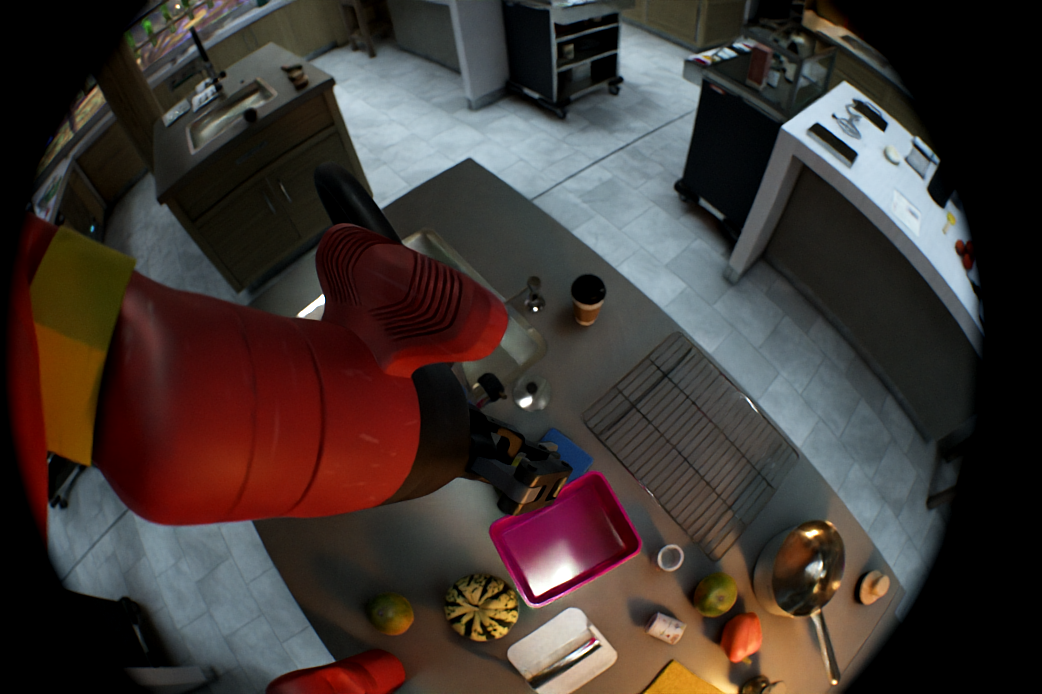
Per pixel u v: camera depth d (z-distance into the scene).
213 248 1.845
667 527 0.716
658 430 0.782
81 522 1.667
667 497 0.742
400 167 2.585
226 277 2.011
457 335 0.147
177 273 2.456
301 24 3.327
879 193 1.024
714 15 2.776
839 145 1.105
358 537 0.763
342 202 0.398
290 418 0.114
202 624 1.428
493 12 2.228
